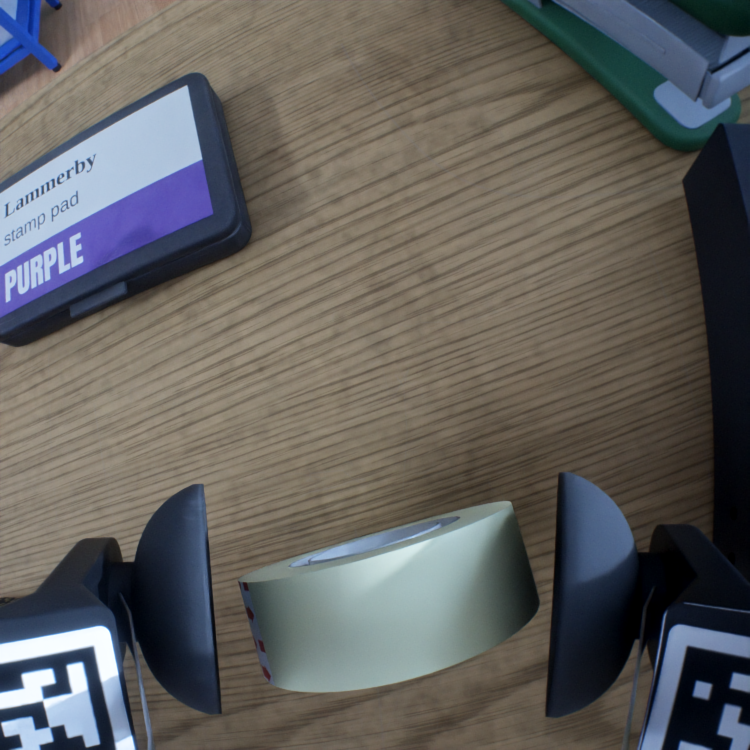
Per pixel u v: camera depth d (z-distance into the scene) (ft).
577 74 0.399
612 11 0.320
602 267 0.374
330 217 0.464
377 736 0.379
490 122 0.423
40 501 0.534
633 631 0.194
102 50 0.627
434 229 0.428
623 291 0.365
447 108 0.440
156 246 0.464
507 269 0.402
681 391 0.339
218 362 0.481
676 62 0.296
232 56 0.540
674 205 0.356
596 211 0.380
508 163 0.413
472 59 0.438
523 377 0.386
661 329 0.351
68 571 0.218
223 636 0.439
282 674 0.256
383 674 0.222
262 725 0.414
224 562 0.450
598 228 0.378
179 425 0.486
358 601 0.232
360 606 0.231
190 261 0.481
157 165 0.479
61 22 4.588
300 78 0.501
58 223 0.516
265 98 0.512
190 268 0.494
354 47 0.485
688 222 0.351
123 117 0.511
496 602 0.233
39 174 0.544
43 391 0.555
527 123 0.411
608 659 0.186
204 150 0.463
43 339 0.567
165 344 0.505
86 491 0.513
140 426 0.501
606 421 0.358
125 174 0.493
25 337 0.547
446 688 0.368
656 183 0.364
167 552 0.236
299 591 0.246
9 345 0.587
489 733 0.350
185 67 0.562
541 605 0.354
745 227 0.261
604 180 0.381
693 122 0.332
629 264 0.366
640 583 0.206
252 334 0.473
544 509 0.366
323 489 0.429
